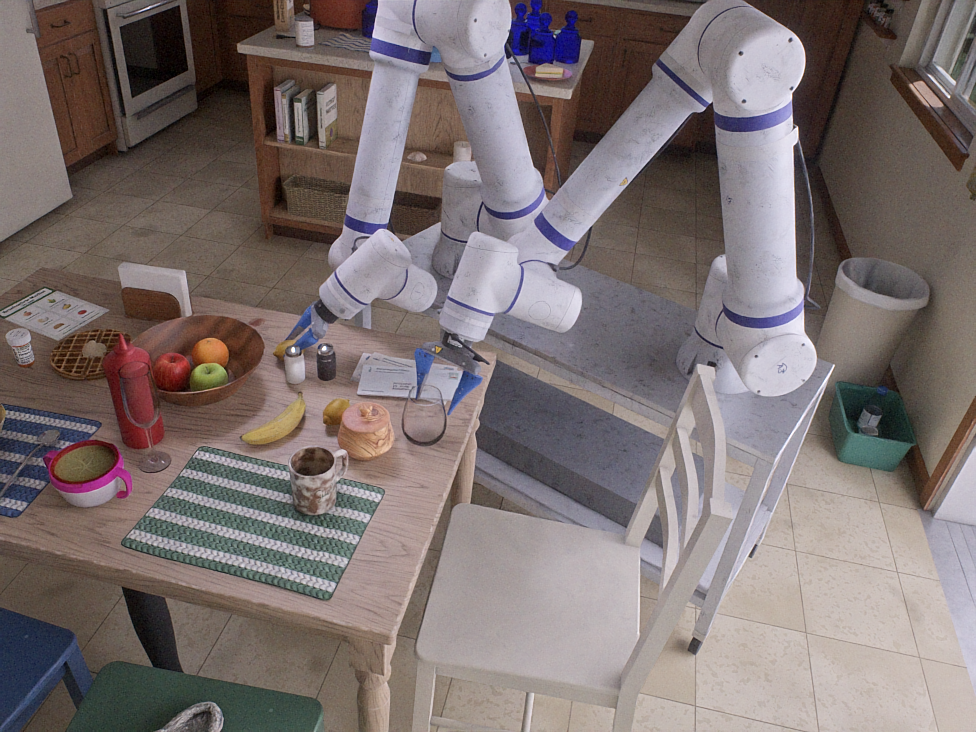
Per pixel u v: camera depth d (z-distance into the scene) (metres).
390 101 1.669
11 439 1.494
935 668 2.114
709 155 5.214
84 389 1.633
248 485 1.445
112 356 1.405
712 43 1.317
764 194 1.402
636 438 2.306
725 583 1.917
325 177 3.748
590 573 1.717
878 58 4.136
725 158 1.399
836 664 2.103
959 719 1.994
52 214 3.846
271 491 1.437
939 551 2.462
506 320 2.041
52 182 3.754
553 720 1.916
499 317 2.050
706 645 2.123
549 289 1.527
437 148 3.545
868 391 2.915
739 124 1.337
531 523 1.823
